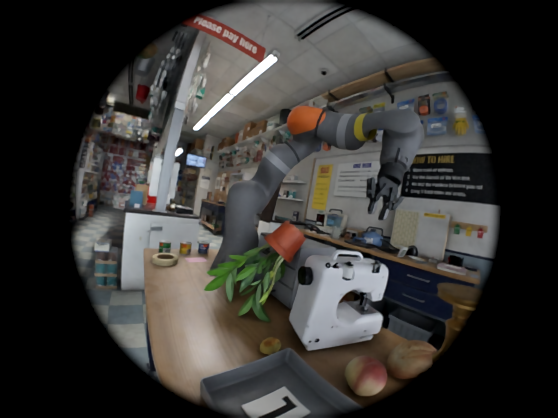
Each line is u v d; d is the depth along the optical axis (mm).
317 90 3176
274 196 2871
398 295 1458
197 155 6910
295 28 1960
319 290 429
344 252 493
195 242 2061
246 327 494
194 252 1054
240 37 1668
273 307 625
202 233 5174
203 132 6446
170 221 1926
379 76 2181
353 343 486
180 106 1835
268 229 2801
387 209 544
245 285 577
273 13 1762
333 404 281
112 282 1651
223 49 2453
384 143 585
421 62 1729
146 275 659
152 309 475
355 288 467
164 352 342
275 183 858
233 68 2882
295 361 370
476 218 1488
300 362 359
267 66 2617
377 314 514
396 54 2011
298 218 3324
